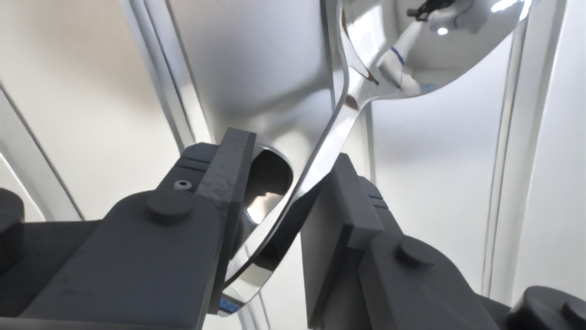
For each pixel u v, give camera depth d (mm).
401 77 82
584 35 90
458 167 106
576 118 100
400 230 62
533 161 106
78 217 121
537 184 109
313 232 71
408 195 110
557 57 92
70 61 88
